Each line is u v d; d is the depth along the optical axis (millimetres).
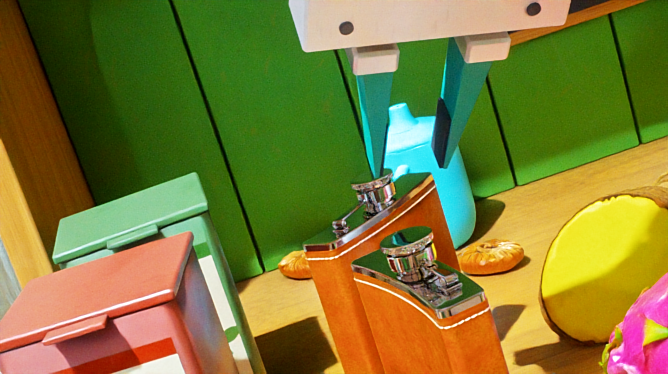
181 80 888
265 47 889
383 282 498
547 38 915
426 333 470
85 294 519
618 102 935
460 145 927
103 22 870
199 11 877
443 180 820
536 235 823
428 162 814
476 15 465
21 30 841
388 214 588
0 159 663
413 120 829
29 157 721
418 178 622
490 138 929
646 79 933
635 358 512
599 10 906
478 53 483
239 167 909
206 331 536
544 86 924
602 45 922
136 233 606
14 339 492
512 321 696
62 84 877
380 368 582
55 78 876
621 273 622
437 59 908
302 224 927
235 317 634
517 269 773
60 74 875
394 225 591
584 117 934
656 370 506
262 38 887
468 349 444
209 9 877
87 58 875
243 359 640
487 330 446
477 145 929
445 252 627
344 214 579
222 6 878
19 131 717
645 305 514
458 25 467
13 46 790
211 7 877
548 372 619
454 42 501
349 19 452
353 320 572
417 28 463
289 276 892
